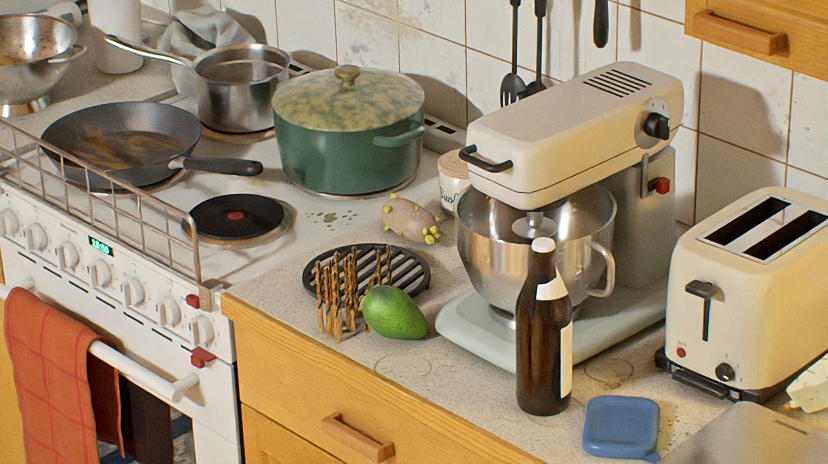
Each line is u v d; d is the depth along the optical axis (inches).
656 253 107.51
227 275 114.00
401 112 119.90
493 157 99.29
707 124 112.39
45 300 127.31
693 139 113.56
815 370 97.60
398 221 114.90
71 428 124.06
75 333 120.67
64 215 120.64
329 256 113.25
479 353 103.35
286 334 107.38
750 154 110.85
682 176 115.20
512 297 101.59
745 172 111.58
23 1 145.18
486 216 106.71
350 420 107.21
